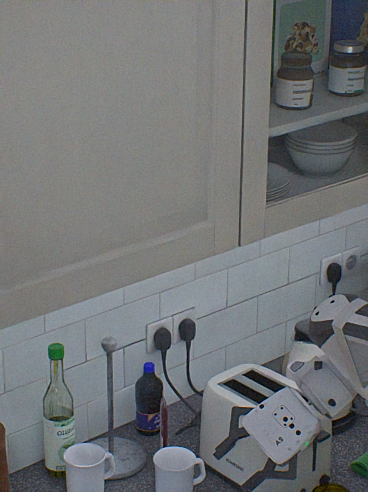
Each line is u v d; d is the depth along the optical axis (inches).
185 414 103.48
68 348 94.93
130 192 75.63
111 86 71.94
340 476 94.99
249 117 80.71
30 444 95.40
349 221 114.29
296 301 112.62
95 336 96.50
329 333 70.41
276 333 112.08
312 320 71.89
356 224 115.18
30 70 67.64
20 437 94.44
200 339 105.17
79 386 97.05
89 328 95.78
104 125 72.51
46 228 71.96
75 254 74.38
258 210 84.24
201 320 104.50
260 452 89.80
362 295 119.43
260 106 81.10
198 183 79.59
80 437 98.92
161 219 78.26
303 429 74.43
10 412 92.93
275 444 74.45
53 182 71.23
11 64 66.66
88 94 70.95
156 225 78.23
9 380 91.84
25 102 68.09
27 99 68.12
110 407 94.56
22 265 71.73
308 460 89.91
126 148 74.26
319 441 88.41
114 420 101.03
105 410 99.92
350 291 117.87
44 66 68.20
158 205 77.62
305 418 74.60
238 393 92.20
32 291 72.70
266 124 82.05
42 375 93.96
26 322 91.19
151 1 71.98
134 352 100.10
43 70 68.24
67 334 94.40
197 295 103.15
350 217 114.20
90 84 70.82
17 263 71.36
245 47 78.56
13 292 71.73
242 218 83.37
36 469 95.40
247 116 80.55
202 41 75.94
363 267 118.09
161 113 75.32
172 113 75.95
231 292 106.01
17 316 72.51
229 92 78.71
